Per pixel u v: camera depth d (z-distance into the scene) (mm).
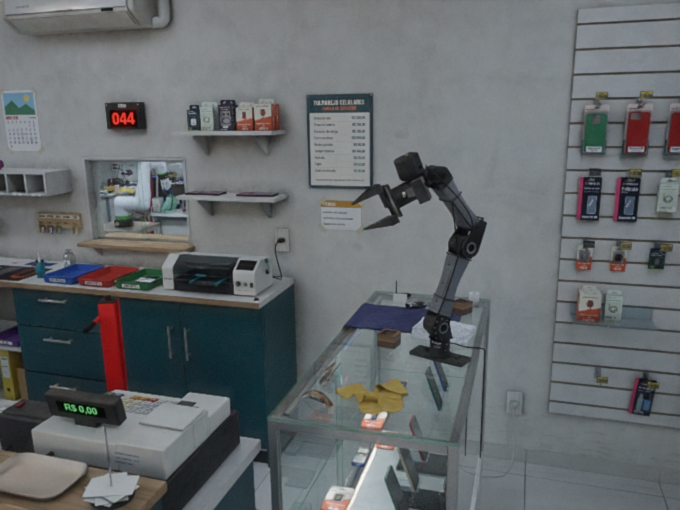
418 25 2743
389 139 2901
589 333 2812
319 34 2885
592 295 2654
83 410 1370
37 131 3496
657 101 2514
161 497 1263
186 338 2959
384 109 2875
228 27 3012
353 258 3095
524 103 2685
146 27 3114
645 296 2702
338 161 2991
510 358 2970
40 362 3337
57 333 3252
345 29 2844
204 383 3039
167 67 3161
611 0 2495
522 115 2699
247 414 3004
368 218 3023
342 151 2973
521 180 2763
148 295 2979
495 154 2771
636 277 2695
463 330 2172
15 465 1258
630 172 2447
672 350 2720
